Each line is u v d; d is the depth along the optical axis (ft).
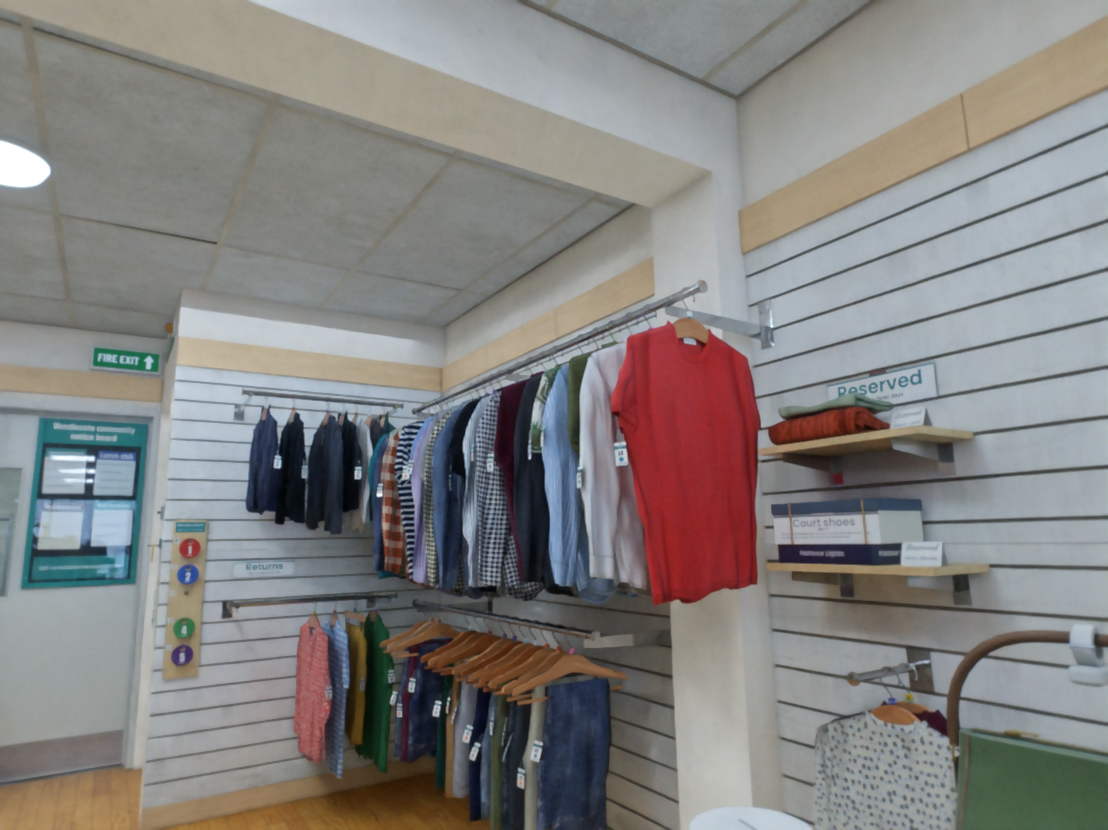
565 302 10.271
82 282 11.520
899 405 5.833
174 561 10.989
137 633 13.633
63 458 13.726
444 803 11.186
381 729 10.847
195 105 6.952
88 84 6.583
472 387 9.711
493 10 6.091
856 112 6.428
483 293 12.395
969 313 5.368
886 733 5.218
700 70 7.239
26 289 11.781
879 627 5.790
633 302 8.886
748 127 7.563
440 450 8.380
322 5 5.216
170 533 11.066
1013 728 4.892
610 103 6.685
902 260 5.869
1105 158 4.690
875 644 5.849
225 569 11.407
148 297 12.267
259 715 11.340
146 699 13.424
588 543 6.187
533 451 6.586
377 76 5.743
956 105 5.540
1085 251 4.746
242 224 9.528
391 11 5.531
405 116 6.292
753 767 6.336
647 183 7.573
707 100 7.480
